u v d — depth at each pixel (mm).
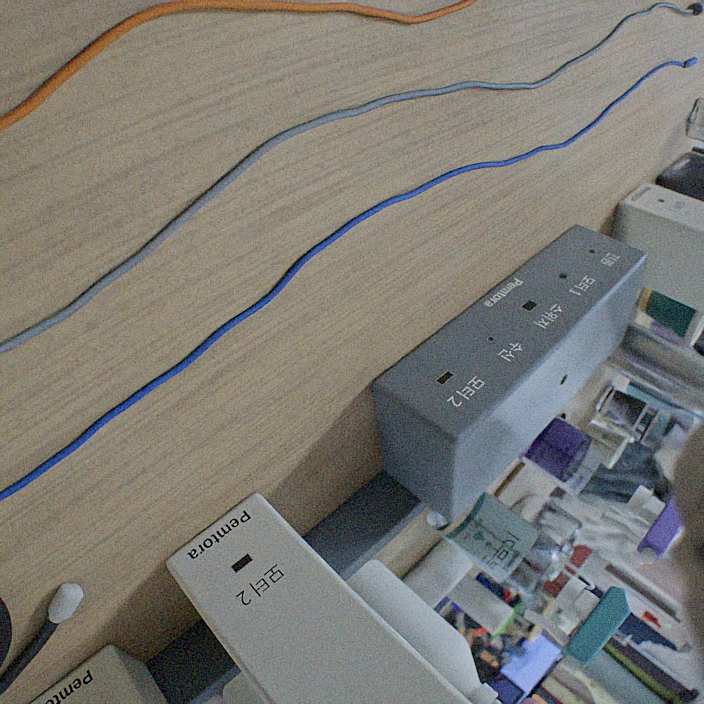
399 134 287
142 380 248
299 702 252
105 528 274
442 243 369
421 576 600
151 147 196
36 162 168
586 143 453
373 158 283
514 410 388
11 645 261
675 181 627
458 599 805
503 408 369
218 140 215
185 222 224
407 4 244
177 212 219
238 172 226
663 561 3673
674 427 2162
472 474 392
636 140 536
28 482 222
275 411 330
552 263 468
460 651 431
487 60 306
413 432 378
